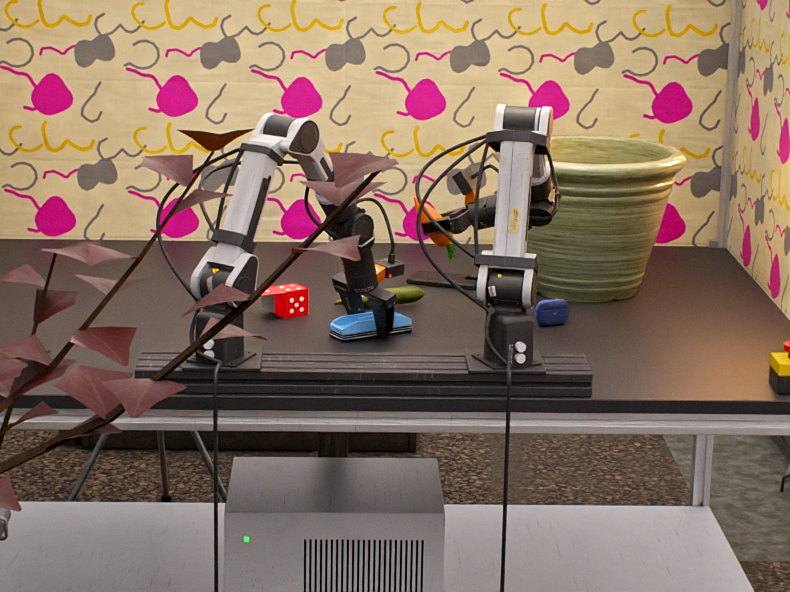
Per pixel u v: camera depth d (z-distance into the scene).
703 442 4.352
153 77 4.152
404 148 4.205
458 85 4.174
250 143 3.173
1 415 3.146
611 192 3.653
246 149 3.170
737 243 4.149
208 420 3.157
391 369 3.151
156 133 4.183
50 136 4.178
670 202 4.252
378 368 3.161
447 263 4.074
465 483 5.177
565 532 4.205
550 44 4.157
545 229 3.725
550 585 3.915
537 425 3.166
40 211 4.219
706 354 3.420
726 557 4.080
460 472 5.262
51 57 4.135
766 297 3.834
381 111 4.184
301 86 4.165
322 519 3.550
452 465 5.317
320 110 4.180
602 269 3.734
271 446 5.406
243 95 4.167
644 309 3.724
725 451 5.462
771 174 3.833
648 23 4.151
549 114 3.190
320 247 1.816
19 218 4.222
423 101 4.181
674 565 4.031
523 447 5.479
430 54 4.155
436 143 4.205
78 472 5.209
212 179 4.211
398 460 3.838
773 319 3.667
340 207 1.808
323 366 3.161
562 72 4.173
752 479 5.237
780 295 3.744
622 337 3.521
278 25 4.131
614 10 4.142
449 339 3.487
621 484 5.191
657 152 3.869
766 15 3.894
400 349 3.417
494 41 4.152
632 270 3.768
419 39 4.147
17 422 2.091
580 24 4.148
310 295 3.785
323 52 4.148
